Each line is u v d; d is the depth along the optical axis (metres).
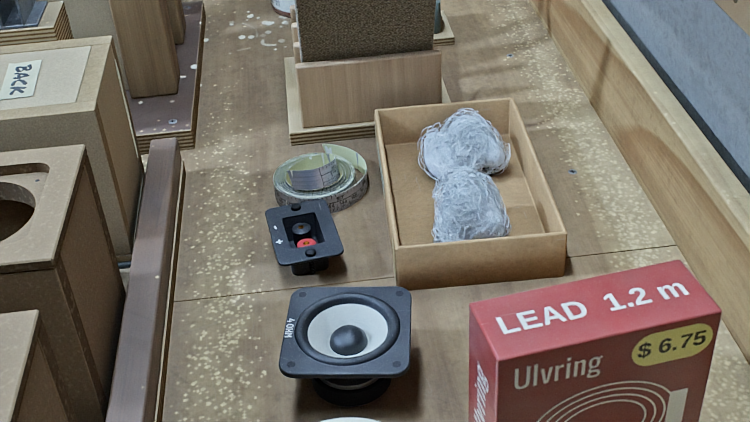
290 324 0.509
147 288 0.553
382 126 0.710
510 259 0.577
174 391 0.528
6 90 0.563
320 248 0.590
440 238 0.595
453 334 0.552
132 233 0.610
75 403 0.481
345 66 0.702
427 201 0.657
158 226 0.602
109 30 0.754
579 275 0.588
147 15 0.732
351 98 0.718
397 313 0.511
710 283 0.558
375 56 0.705
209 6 0.961
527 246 0.572
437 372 0.528
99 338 0.497
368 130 0.732
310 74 0.703
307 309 0.515
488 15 0.905
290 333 0.503
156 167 0.659
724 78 0.579
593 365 0.364
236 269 0.613
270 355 0.547
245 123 0.766
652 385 0.379
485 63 0.825
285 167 0.683
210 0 0.974
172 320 0.577
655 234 0.617
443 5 0.930
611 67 0.696
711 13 0.587
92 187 0.514
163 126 0.733
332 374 0.478
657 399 0.385
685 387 0.385
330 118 0.726
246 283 0.601
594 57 0.734
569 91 0.777
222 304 0.586
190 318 0.577
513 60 0.827
